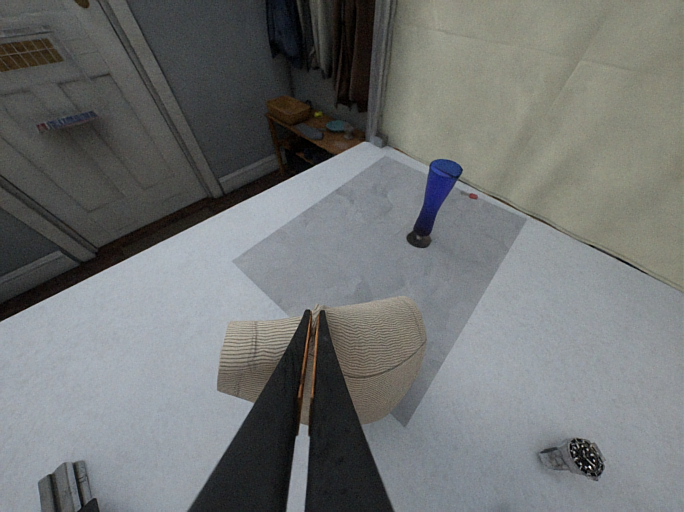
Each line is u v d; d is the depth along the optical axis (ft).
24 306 4.395
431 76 2.164
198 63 4.548
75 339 1.475
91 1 3.420
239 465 0.221
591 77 1.514
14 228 4.059
